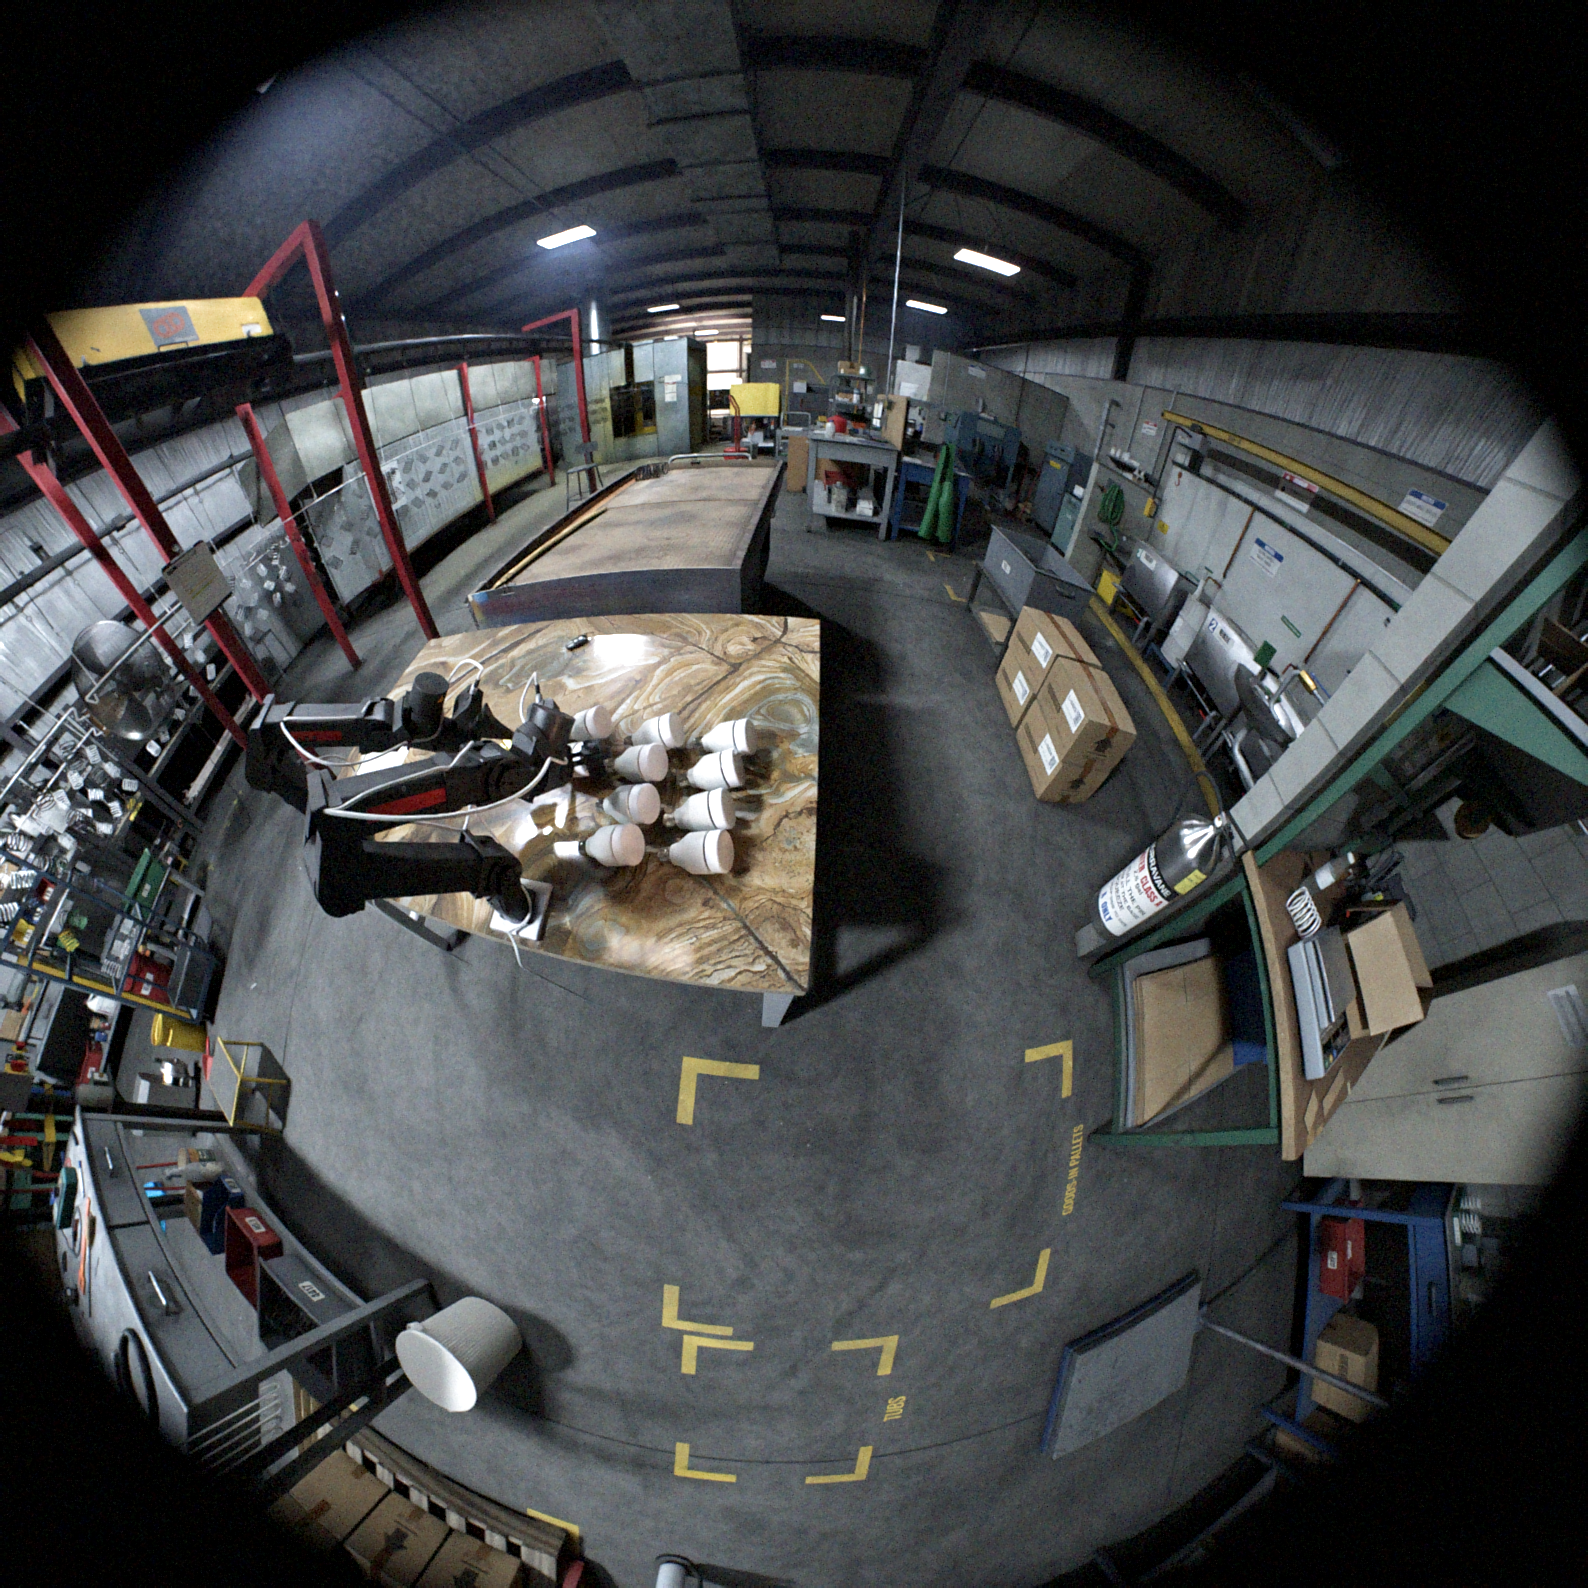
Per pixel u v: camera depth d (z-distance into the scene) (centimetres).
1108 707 127.5
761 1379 33.5
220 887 105.2
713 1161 90.9
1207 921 104.3
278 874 123.3
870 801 161.2
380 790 26.7
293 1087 63.3
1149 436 172.8
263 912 107.7
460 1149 78.2
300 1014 86.0
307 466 97.2
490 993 114.6
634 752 68.0
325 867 21.9
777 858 65.2
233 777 165.6
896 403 215.9
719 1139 95.4
